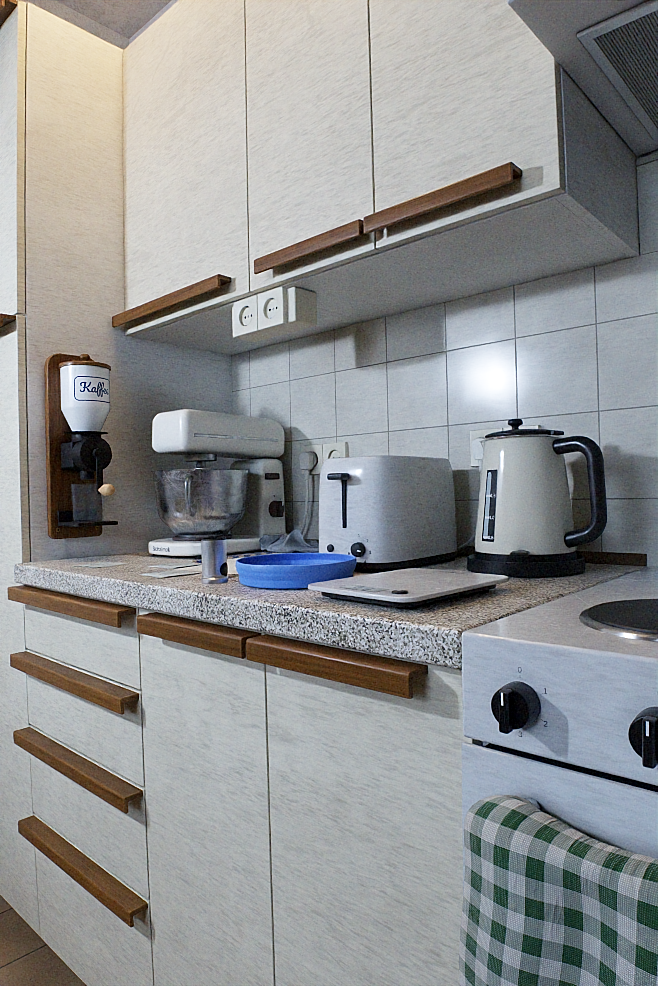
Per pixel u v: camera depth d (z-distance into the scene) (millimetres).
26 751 1337
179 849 961
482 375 1238
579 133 853
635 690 492
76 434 1333
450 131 905
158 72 1398
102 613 1031
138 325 1464
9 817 1416
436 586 761
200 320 1387
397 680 637
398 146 967
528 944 468
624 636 556
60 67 1388
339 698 735
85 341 1434
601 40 745
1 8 1304
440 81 914
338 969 745
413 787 668
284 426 1609
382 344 1398
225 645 819
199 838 926
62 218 1394
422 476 1103
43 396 1362
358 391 1447
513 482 963
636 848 487
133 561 1307
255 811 840
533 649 549
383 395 1400
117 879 1093
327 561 1036
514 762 556
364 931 717
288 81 1123
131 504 1516
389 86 975
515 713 537
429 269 1097
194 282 1318
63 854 1173
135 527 1523
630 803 490
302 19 1097
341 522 1071
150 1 1927
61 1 1907
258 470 1506
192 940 946
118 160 1495
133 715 1039
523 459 961
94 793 1068
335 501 1080
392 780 686
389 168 979
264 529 1506
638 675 491
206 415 1377
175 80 1355
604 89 853
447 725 639
